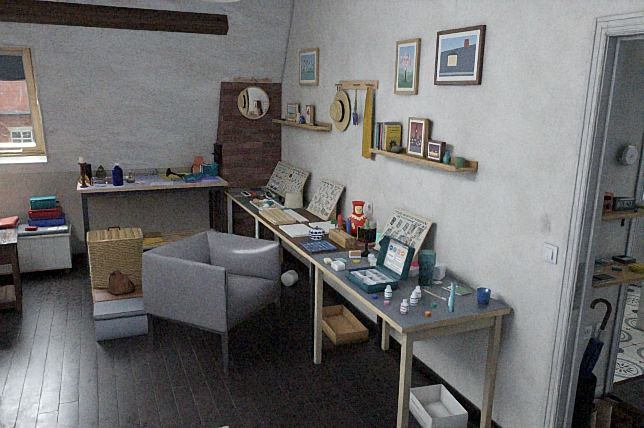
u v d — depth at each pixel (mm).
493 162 2727
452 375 3186
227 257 3876
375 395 3208
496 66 2657
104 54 4808
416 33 3277
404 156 3230
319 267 3267
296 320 4230
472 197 2899
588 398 2539
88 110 5070
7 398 3098
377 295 2776
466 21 2841
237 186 5682
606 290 3075
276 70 5520
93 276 4293
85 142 5256
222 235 4002
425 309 2610
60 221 5172
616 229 2995
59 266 5120
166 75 5133
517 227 2603
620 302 3131
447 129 3060
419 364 3497
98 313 3797
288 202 4784
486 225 2810
